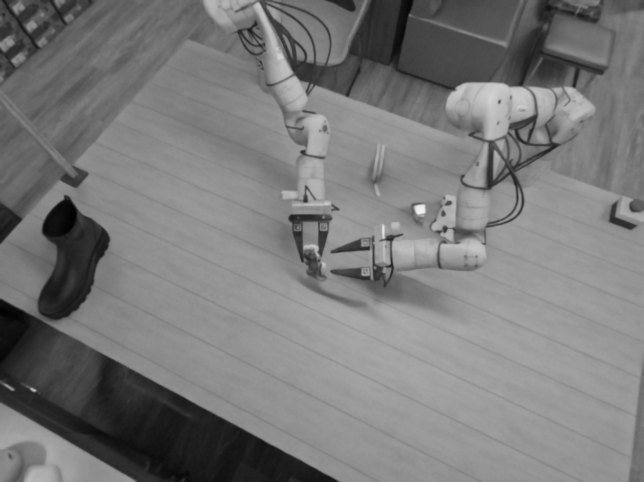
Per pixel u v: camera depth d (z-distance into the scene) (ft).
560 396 3.324
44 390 5.519
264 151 4.348
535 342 3.513
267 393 3.293
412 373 3.382
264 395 3.286
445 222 3.899
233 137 4.422
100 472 3.656
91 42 8.478
